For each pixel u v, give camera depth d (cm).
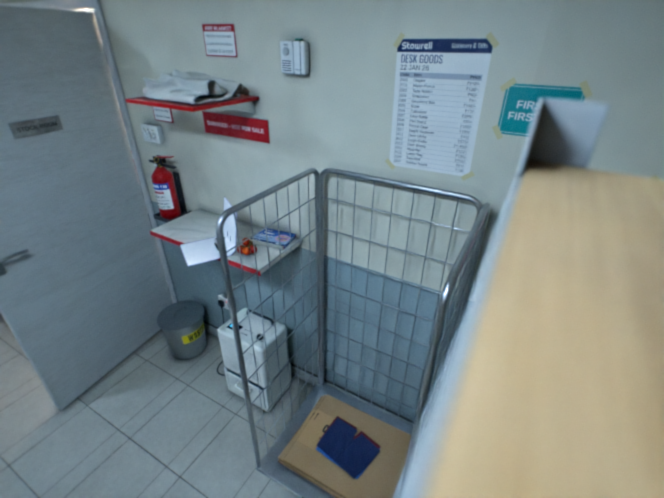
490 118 112.6
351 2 117.8
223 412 208.3
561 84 100.1
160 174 190.0
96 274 208.8
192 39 155.9
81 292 202.6
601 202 18.3
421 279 145.2
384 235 151.2
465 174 123.7
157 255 247.9
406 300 160.5
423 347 167.7
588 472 6.7
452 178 126.7
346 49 125.3
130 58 179.9
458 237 135.3
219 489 172.5
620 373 8.7
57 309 192.0
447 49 110.0
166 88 136.0
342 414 191.6
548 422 7.6
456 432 7.3
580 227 15.7
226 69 154.0
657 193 19.6
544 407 7.9
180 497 169.0
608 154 101.7
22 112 159.1
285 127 152.1
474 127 115.8
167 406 210.8
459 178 125.5
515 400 8.0
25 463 180.6
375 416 194.4
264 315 219.6
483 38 104.4
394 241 150.1
